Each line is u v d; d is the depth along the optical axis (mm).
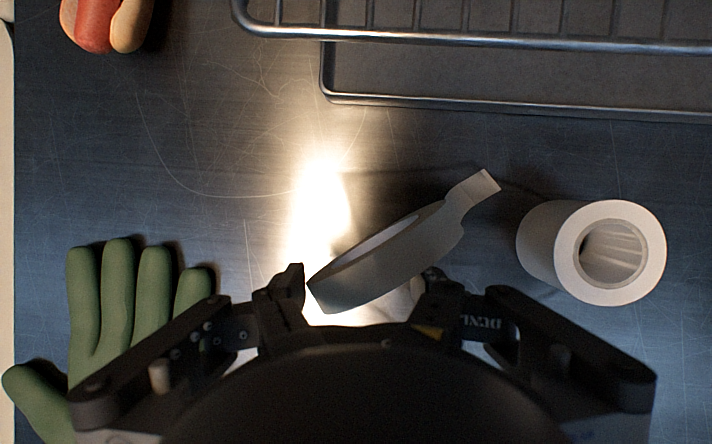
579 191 222
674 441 229
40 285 255
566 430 73
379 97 207
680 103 212
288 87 232
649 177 219
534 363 101
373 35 129
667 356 226
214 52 234
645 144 217
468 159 226
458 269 232
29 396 246
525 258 216
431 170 228
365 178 232
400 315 237
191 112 238
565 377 86
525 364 105
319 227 237
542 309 109
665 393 227
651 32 210
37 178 250
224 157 238
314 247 238
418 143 228
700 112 194
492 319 122
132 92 240
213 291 246
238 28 231
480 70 219
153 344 97
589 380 81
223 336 123
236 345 125
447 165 227
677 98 211
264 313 103
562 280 178
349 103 224
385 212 233
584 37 124
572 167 222
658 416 229
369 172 232
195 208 242
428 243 149
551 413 70
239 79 234
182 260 246
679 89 211
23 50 244
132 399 82
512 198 226
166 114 239
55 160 248
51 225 251
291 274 154
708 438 227
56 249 252
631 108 196
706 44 121
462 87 220
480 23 217
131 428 76
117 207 247
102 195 247
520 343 107
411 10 219
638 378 75
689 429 228
